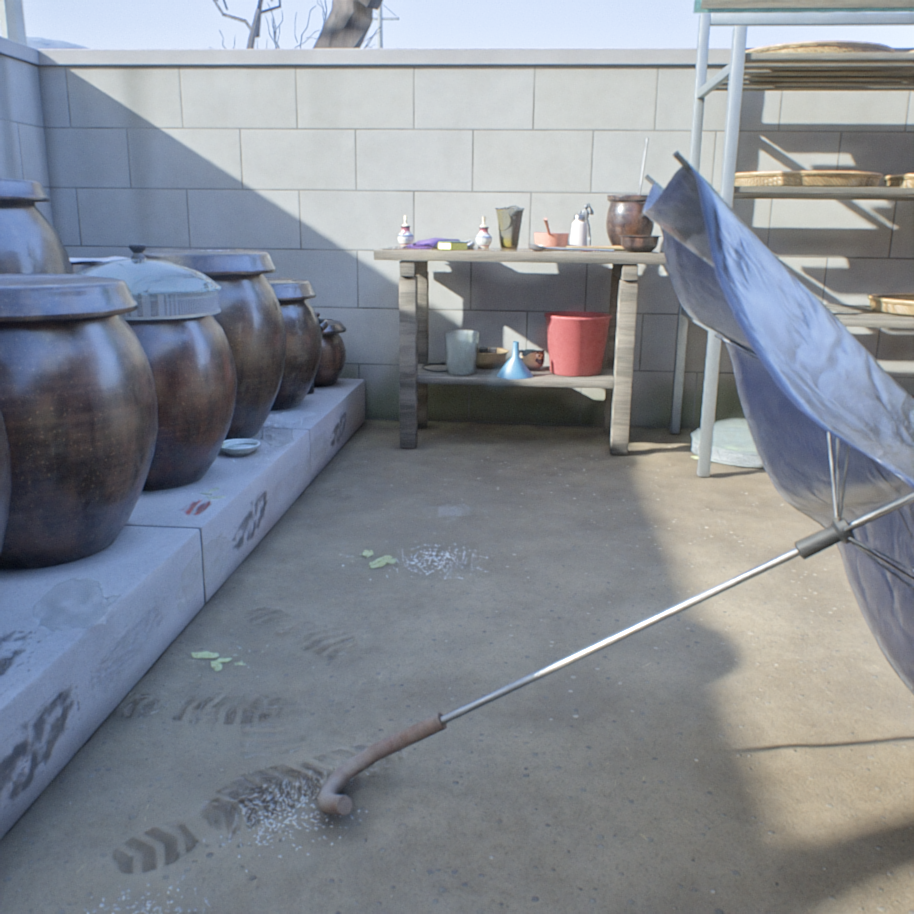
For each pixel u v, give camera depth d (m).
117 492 1.407
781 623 1.599
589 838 1.032
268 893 0.943
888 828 1.056
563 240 2.843
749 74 2.483
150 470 1.764
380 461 2.661
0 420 1.065
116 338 1.381
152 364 1.685
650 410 3.132
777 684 1.390
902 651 1.220
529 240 3.024
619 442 2.741
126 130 3.043
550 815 1.071
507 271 3.055
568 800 1.098
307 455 2.353
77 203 3.117
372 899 0.936
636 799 1.102
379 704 1.317
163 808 1.076
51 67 3.013
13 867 0.974
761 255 0.757
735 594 1.728
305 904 0.926
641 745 1.223
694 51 2.830
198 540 1.586
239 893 0.943
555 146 2.944
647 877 0.972
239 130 3.013
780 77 2.533
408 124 2.965
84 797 1.098
